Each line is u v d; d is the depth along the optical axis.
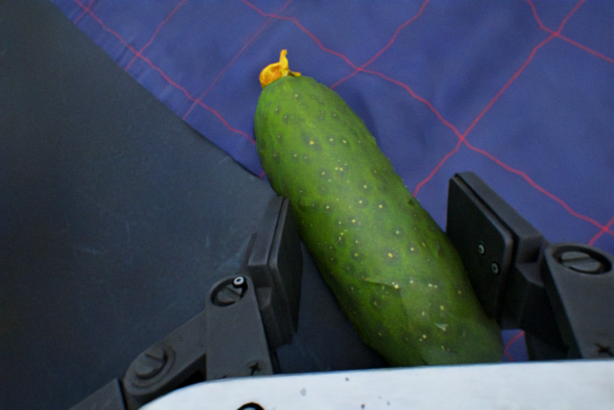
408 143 0.143
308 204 0.107
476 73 0.142
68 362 0.167
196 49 0.191
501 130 0.140
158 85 0.192
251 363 0.055
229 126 0.172
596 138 0.131
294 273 0.101
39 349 0.173
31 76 0.222
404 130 0.142
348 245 0.099
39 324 0.177
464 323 0.088
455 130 0.144
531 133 0.137
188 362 0.064
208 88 0.177
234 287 0.075
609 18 0.139
